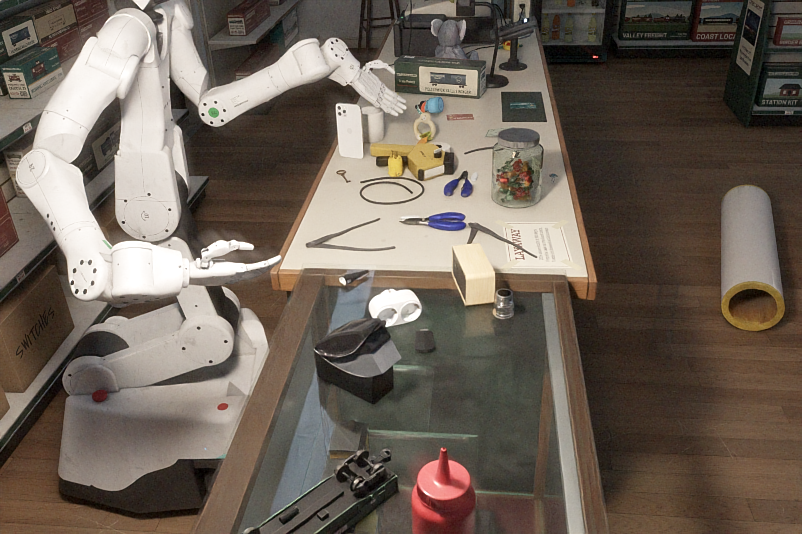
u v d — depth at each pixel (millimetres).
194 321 2046
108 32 1512
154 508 2126
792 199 3843
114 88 1507
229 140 4810
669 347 2810
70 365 2088
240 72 5184
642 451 2356
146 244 1292
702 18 5984
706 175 4129
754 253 2962
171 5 1857
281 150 4636
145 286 1266
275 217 3843
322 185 1974
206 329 2051
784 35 4495
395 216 1806
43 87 2763
